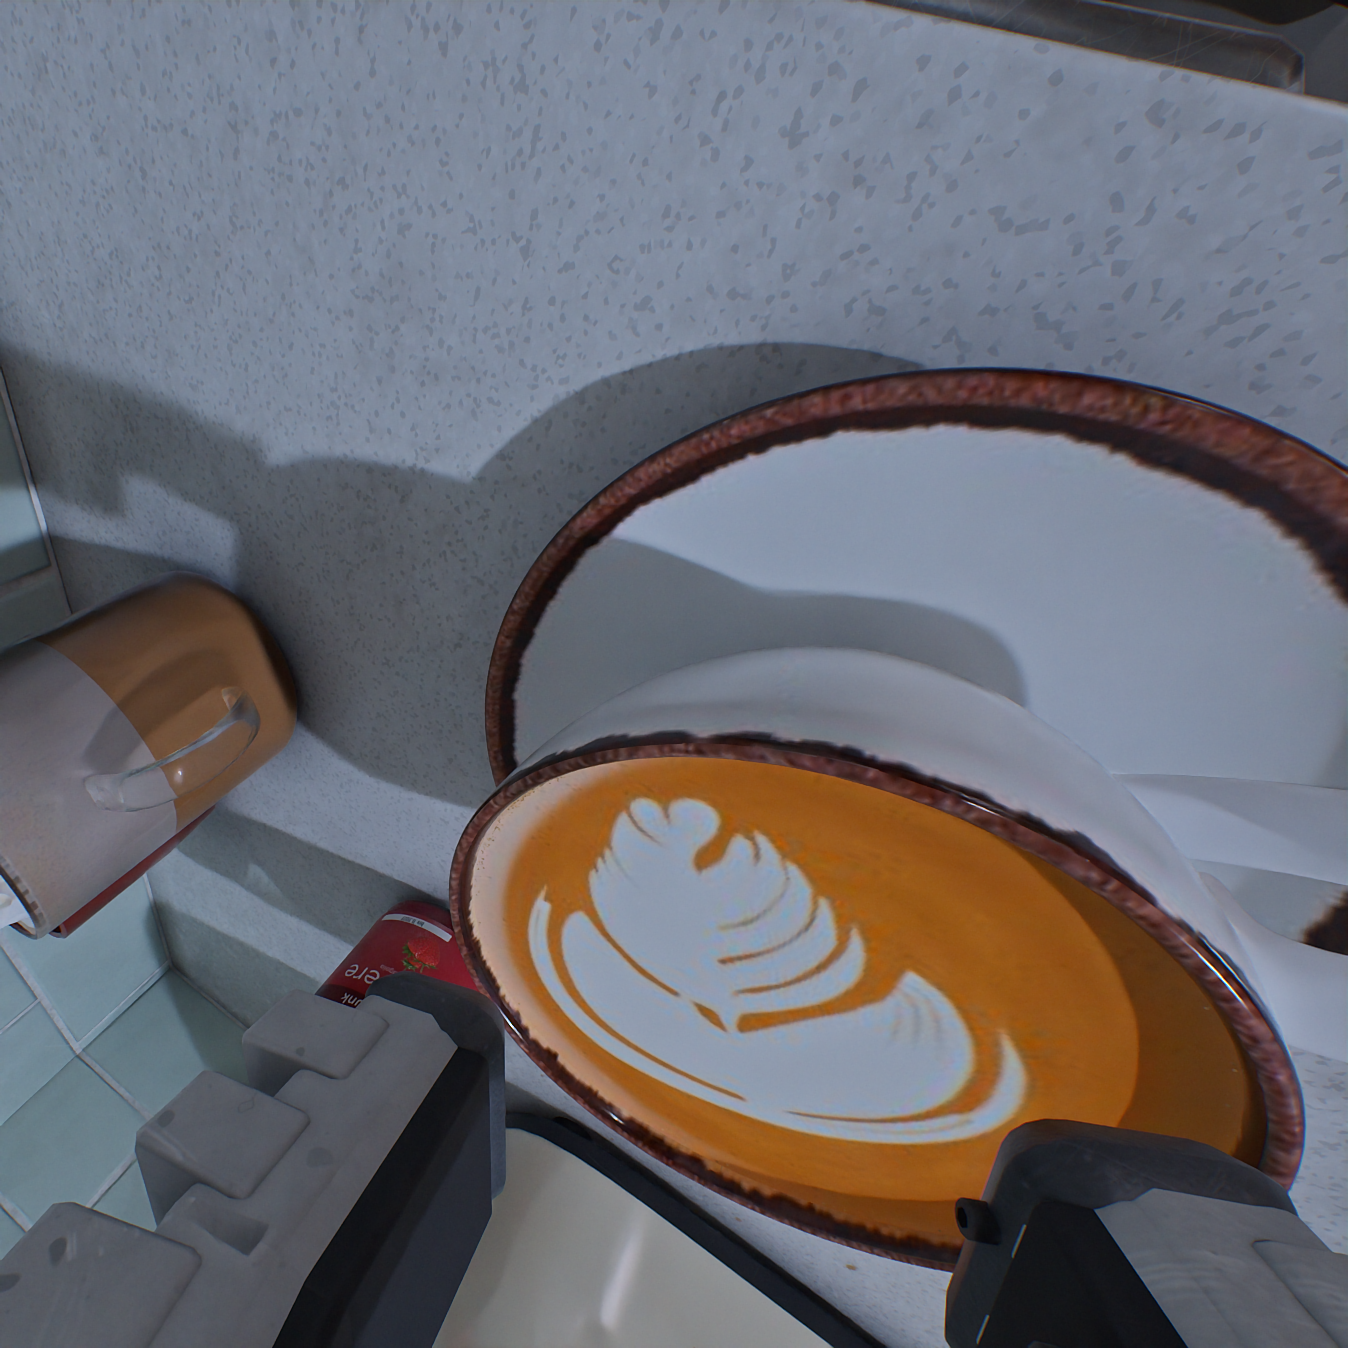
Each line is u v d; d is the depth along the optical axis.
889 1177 0.108
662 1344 0.264
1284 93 0.075
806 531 0.117
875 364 0.106
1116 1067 0.076
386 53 0.119
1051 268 0.091
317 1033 0.053
